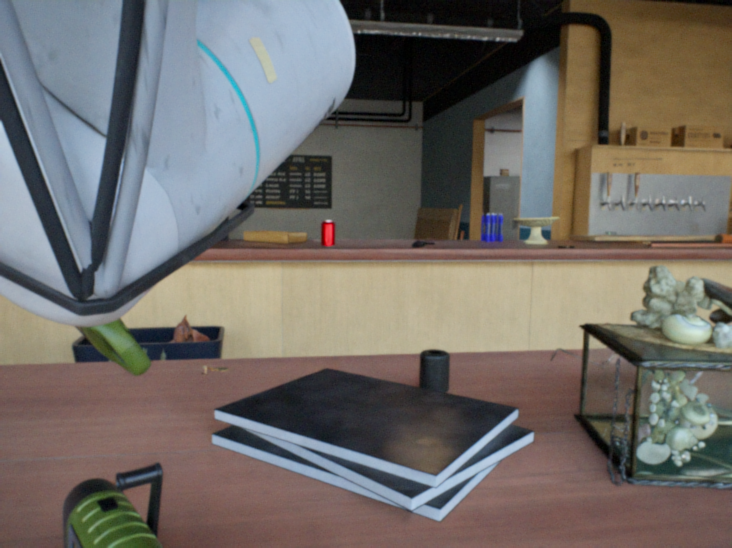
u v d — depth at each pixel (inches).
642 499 16.96
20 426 21.90
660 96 208.18
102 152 7.33
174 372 29.13
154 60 6.20
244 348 105.36
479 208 304.05
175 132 7.89
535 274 112.21
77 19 6.39
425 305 109.59
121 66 6.10
